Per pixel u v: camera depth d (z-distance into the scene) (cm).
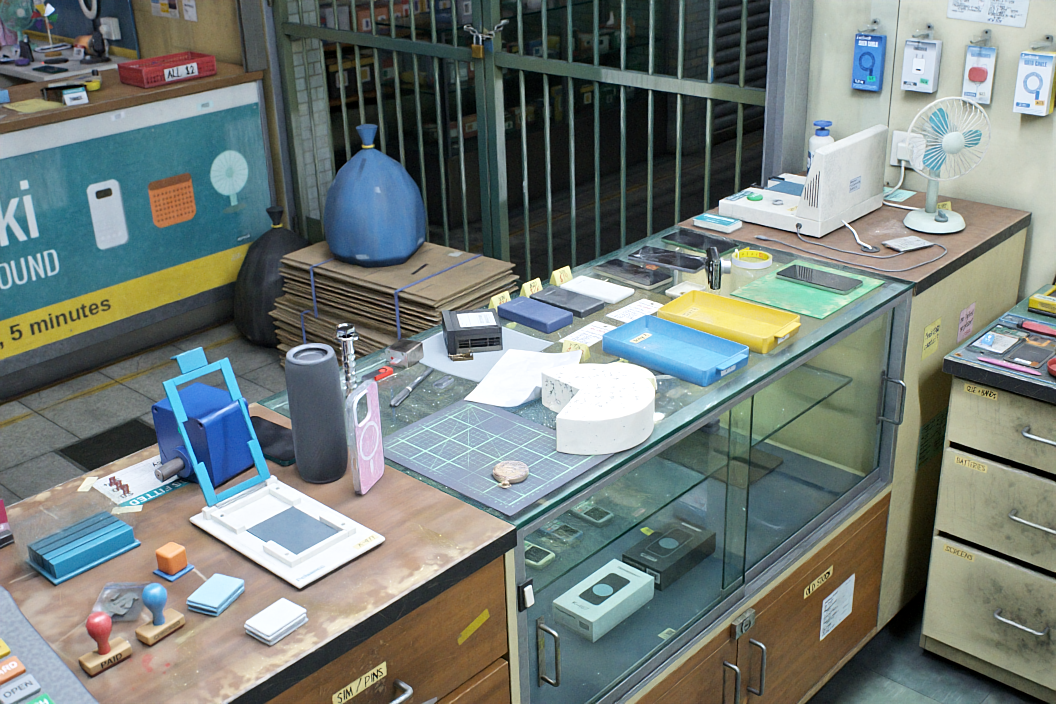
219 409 169.3
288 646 138.3
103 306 432.2
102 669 135.1
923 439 260.9
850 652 261.7
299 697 138.9
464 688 162.9
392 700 151.4
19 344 412.3
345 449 172.4
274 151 470.3
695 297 227.2
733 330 209.0
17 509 167.8
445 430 184.7
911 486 262.9
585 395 181.4
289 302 414.8
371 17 413.2
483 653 163.0
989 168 278.3
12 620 131.0
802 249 253.8
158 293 447.5
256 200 469.2
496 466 171.7
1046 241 274.7
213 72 446.6
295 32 443.1
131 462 179.1
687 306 226.3
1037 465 237.6
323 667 140.6
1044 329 248.3
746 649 223.3
